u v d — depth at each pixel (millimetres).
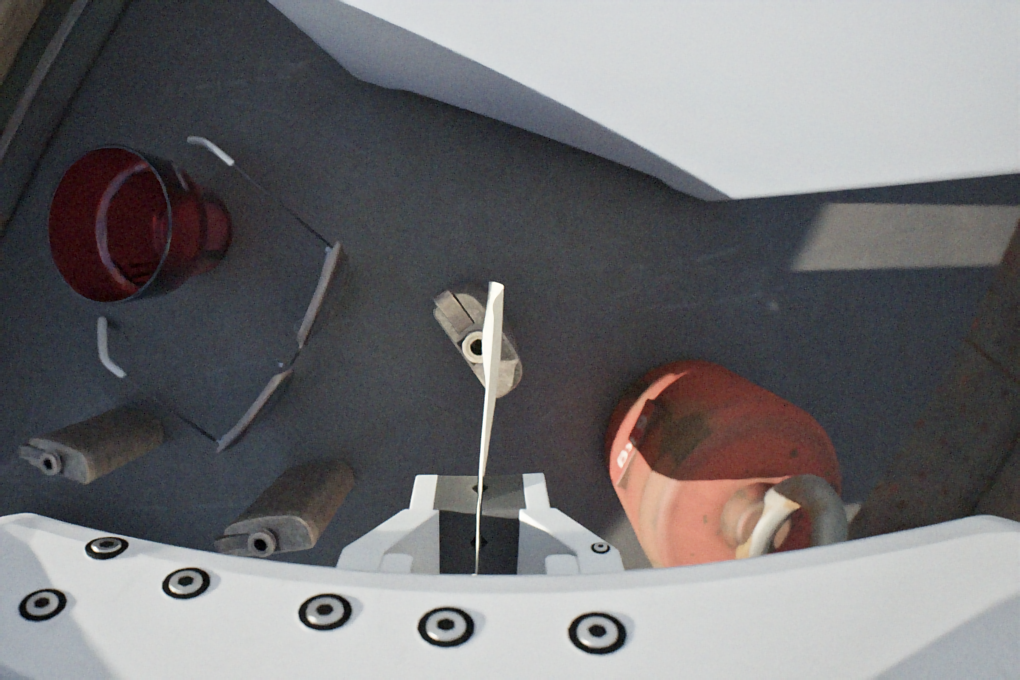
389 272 327
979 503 622
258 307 354
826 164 130
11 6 409
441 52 209
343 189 342
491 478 118
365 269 333
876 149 103
